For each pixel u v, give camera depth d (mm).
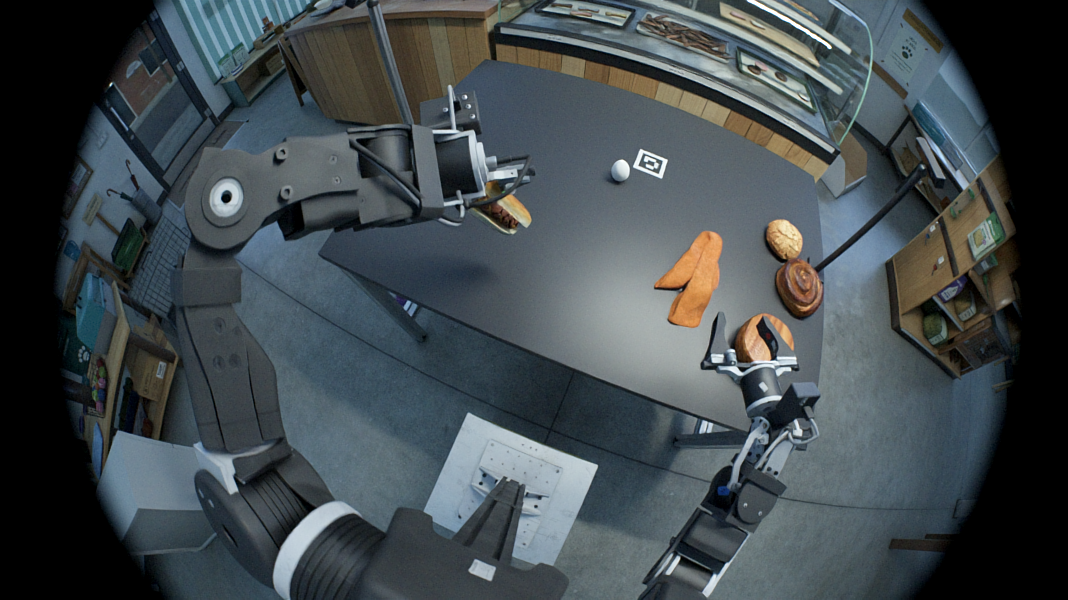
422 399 1326
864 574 785
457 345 1416
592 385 1357
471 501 764
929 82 1041
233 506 117
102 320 637
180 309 117
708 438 995
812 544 988
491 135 867
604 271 710
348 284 1521
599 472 1222
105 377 597
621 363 636
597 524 1137
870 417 1225
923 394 1221
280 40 1429
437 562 163
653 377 625
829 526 1012
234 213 135
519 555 716
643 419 1301
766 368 389
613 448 1258
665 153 852
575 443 1268
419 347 1410
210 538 877
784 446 313
